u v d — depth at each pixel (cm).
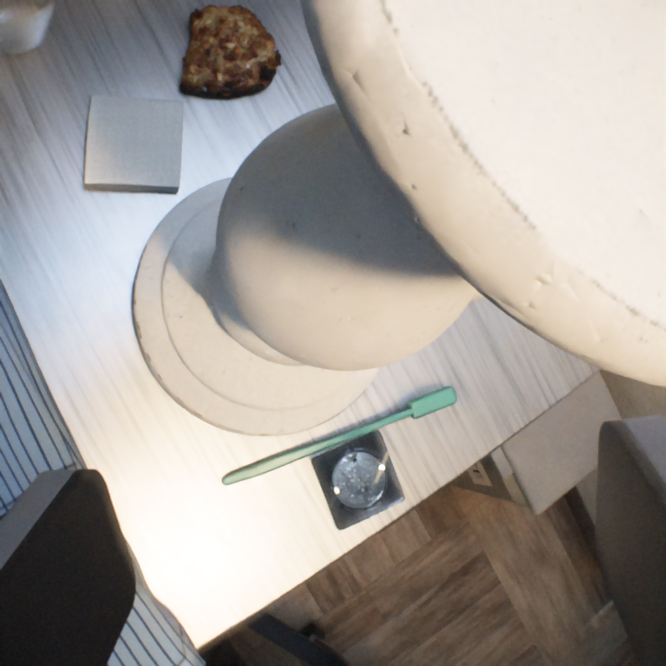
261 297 25.5
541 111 9.6
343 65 9.4
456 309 25.5
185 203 40.9
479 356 48.9
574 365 51.8
